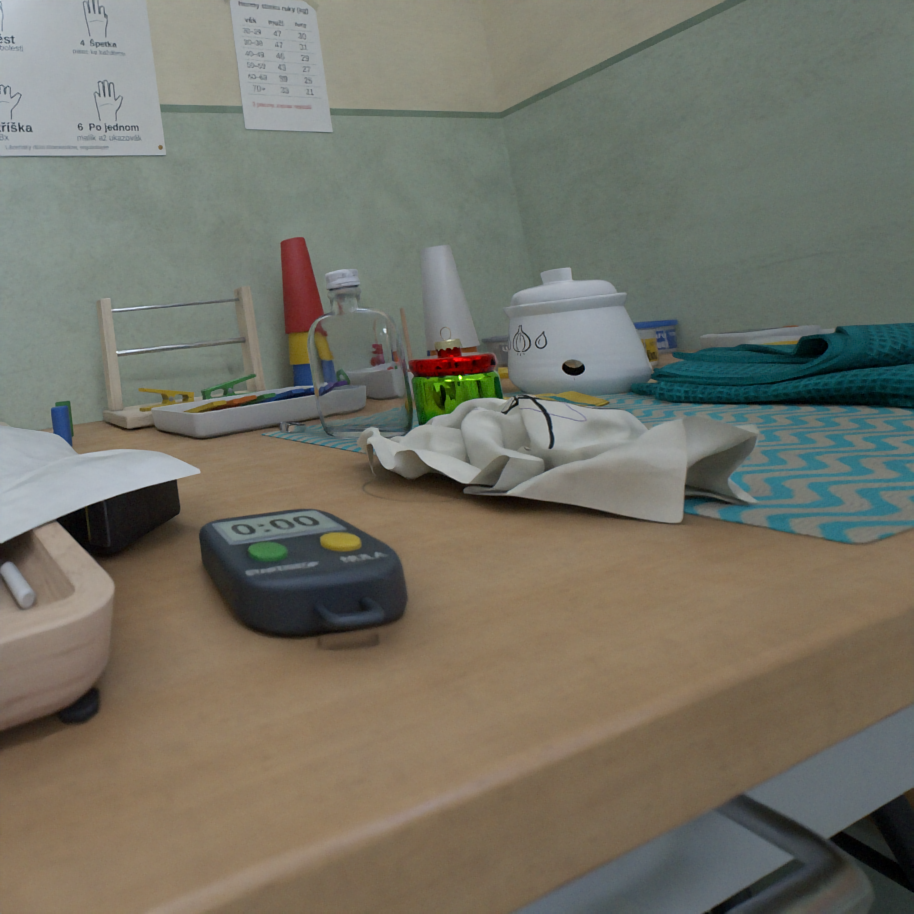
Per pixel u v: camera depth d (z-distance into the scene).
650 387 0.501
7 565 0.198
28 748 0.129
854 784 0.192
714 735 0.123
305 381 0.871
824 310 0.779
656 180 0.946
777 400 0.415
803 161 0.784
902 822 0.533
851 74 0.737
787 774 0.183
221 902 0.089
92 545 0.247
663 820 0.116
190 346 0.829
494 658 0.143
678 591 0.165
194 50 1.001
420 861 0.100
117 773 0.118
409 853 0.099
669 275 0.941
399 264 1.070
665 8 0.914
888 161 0.715
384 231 1.070
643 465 0.219
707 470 0.236
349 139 1.074
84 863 0.097
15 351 0.846
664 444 0.218
